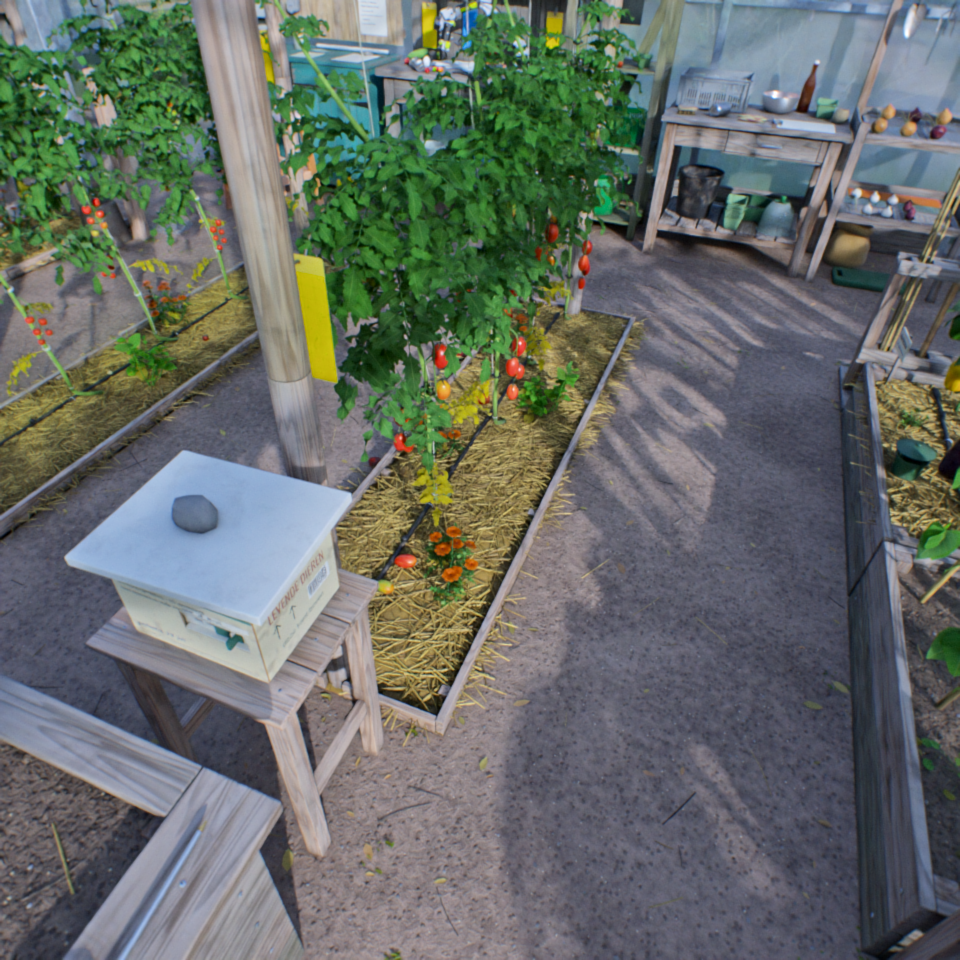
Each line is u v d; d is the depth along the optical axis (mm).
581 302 3738
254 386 2999
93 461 2510
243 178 971
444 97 1661
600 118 2395
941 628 1760
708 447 2738
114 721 1756
